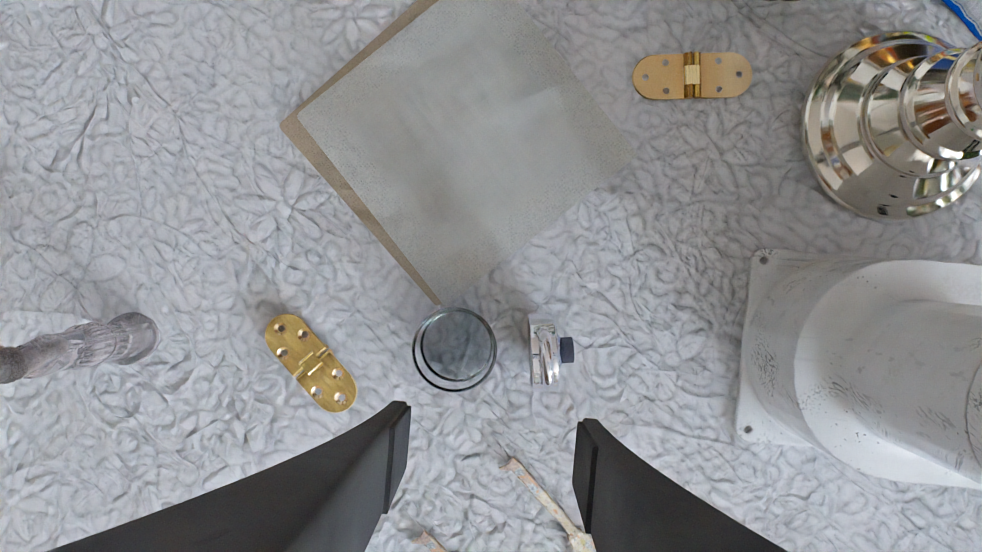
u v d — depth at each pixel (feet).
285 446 1.410
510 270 1.392
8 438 1.422
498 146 1.381
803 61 1.369
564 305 1.390
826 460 1.381
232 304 1.408
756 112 1.374
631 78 1.379
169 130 1.406
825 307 1.132
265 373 1.409
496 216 1.384
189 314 1.411
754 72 1.372
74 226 1.415
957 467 0.875
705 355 1.384
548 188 1.380
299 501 0.238
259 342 1.408
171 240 1.410
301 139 1.395
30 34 1.410
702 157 1.378
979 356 0.817
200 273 1.409
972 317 0.896
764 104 1.373
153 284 1.412
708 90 1.368
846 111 1.291
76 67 1.409
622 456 0.350
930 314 0.977
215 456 1.414
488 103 1.381
